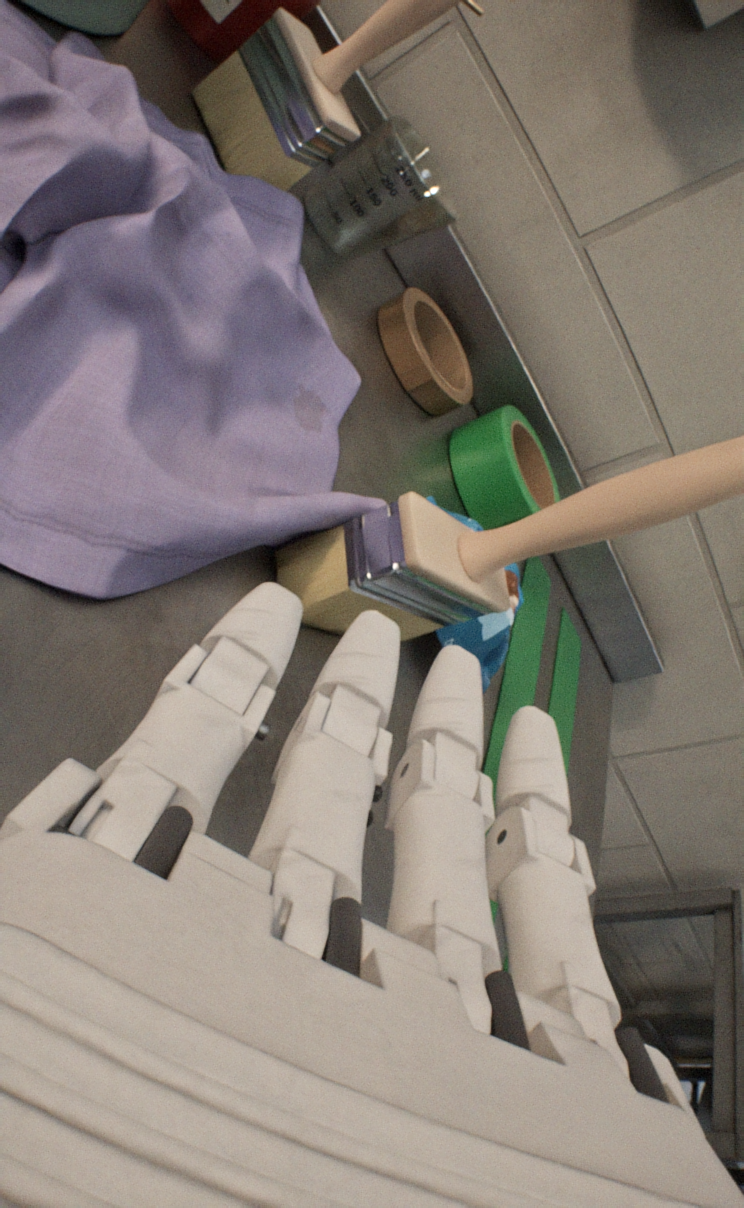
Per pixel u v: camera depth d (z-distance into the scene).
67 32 0.261
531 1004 0.067
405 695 0.369
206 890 0.052
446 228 0.492
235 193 0.346
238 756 0.086
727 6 0.330
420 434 0.474
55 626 0.206
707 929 1.044
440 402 0.482
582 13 0.387
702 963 1.120
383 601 0.291
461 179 0.492
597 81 0.414
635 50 0.392
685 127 0.414
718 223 0.449
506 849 0.106
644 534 0.644
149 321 0.239
